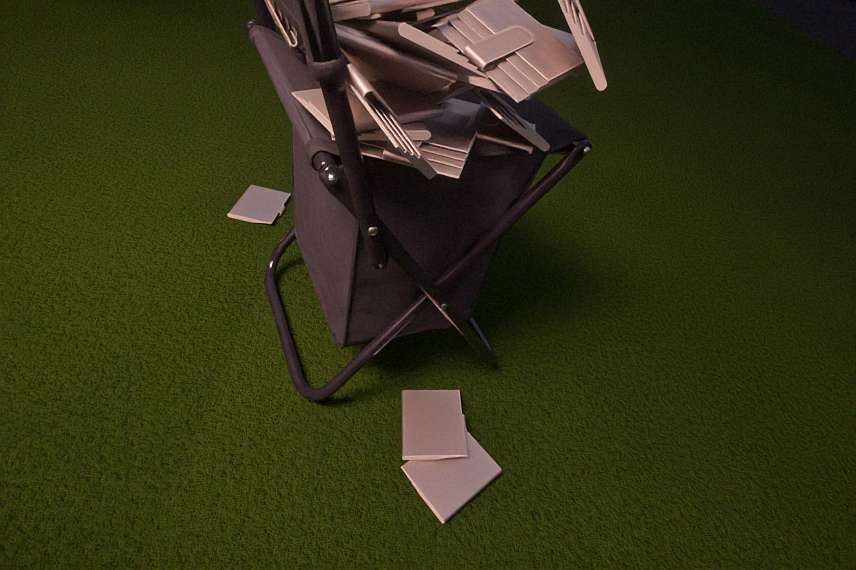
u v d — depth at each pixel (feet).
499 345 2.428
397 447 1.933
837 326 3.099
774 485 2.143
